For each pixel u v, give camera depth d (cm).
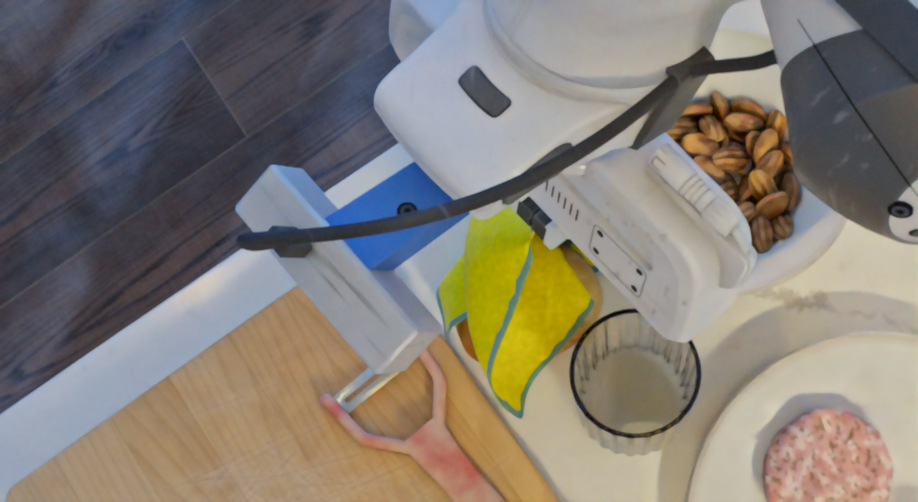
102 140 186.6
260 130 184.3
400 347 51.5
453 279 76.7
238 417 78.2
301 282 53.1
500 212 73.0
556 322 74.3
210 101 186.3
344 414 76.4
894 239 44.0
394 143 181.7
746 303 78.9
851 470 73.5
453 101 50.7
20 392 178.7
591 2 44.9
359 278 52.1
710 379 78.0
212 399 78.6
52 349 179.7
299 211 53.1
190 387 79.0
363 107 183.5
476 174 50.0
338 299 52.4
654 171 55.7
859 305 78.1
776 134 77.5
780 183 78.0
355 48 185.9
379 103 51.7
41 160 187.0
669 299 58.1
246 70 186.8
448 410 76.8
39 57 191.2
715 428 75.2
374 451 76.7
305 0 188.6
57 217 184.5
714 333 78.7
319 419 77.6
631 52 47.8
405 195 53.9
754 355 78.1
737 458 75.4
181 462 77.8
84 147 186.7
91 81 189.2
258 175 182.7
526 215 67.4
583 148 46.3
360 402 77.0
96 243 182.8
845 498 73.2
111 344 82.5
